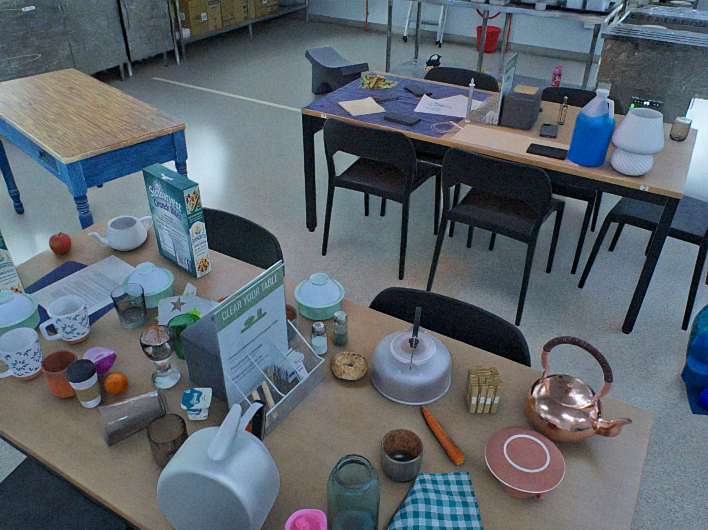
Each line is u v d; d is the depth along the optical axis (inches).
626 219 106.25
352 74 196.43
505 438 46.12
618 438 50.48
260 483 39.36
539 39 260.18
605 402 53.89
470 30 273.97
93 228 78.61
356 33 293.64
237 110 199.79
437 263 112.28
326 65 200.01
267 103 205.70
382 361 53.84
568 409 48.29
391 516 44.22
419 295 64.05
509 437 46.15
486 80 131.61
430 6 278.18
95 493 45.57
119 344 59.71
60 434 50.19
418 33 218.77
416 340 53.99
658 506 77.06
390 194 112.61
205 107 201.99
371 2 292.47
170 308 62.17
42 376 55.85
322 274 63.59
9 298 59.77
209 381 53.02
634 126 89.65
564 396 49.09
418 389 52.41
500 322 60.05
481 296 114.67
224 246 80.04
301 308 63.20
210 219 79.26
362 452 49.05
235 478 38.06
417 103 121.27
